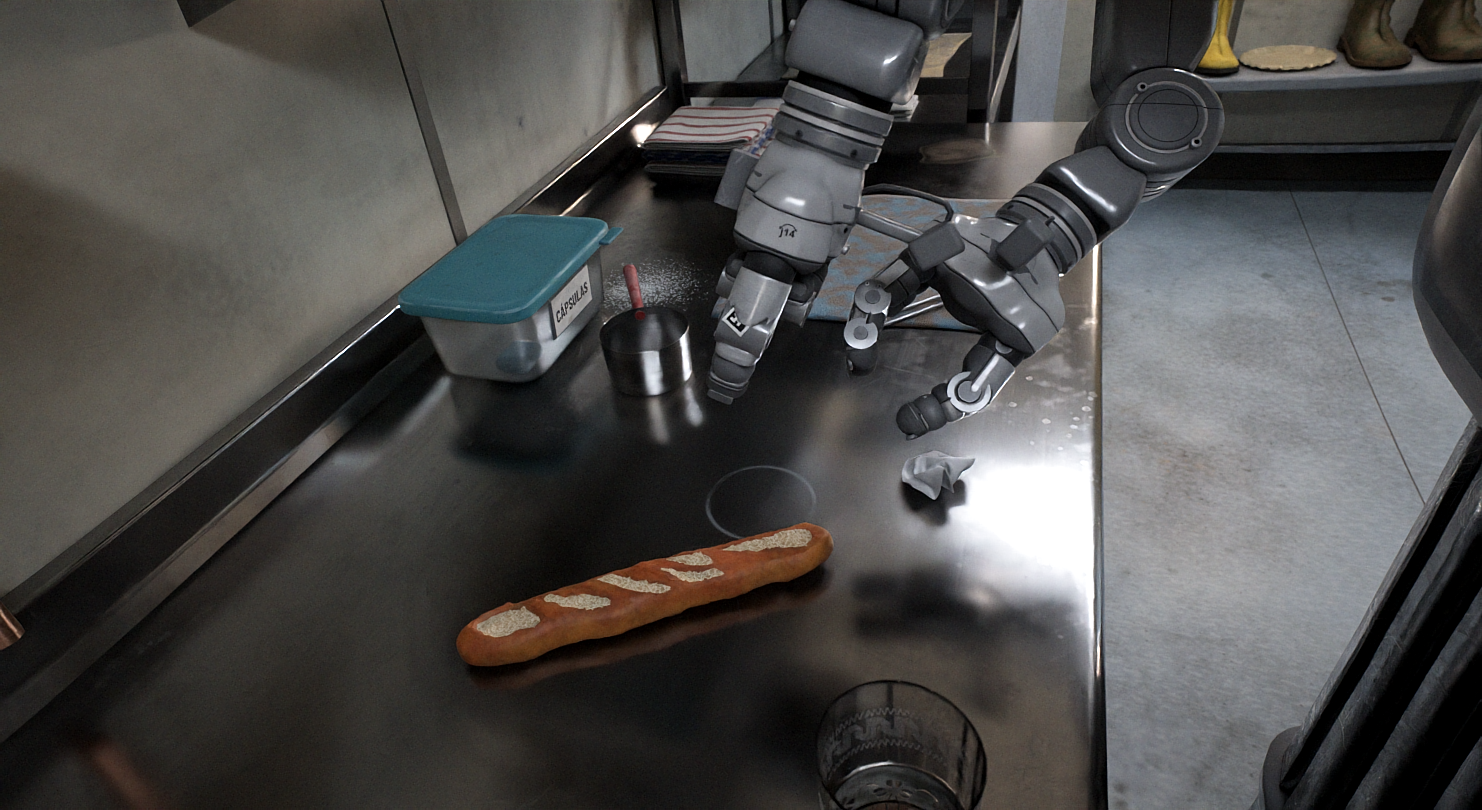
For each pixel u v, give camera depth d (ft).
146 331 2.130
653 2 4.488
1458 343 1.411
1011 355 1.818
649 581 1.859
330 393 2.586
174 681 1.901
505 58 3.359
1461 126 9.211
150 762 1.743
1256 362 7.245
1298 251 8.614
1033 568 1.881
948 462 2.077
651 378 2.533
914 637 1.767
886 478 2.164
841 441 2.301
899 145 4.022
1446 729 1.676
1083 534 1.945
